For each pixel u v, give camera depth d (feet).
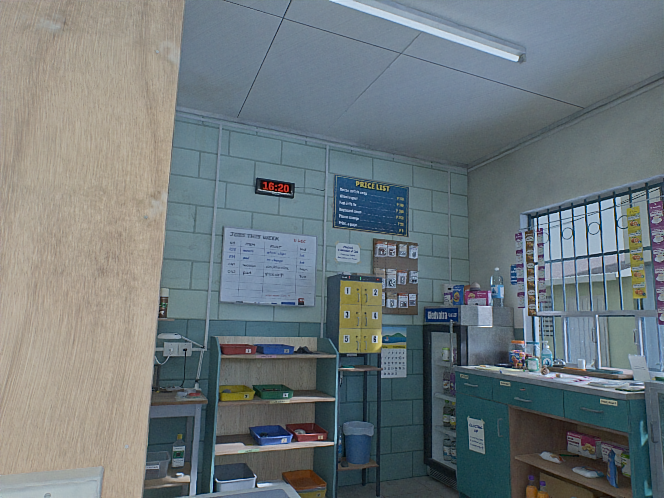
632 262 8.430
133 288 1.688
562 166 10.375
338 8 6.962
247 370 10.168
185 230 10.077
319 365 10.644
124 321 1.661
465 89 9.249
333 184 11.692
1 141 1.581
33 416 1.515
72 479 1.440
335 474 9.400
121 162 1.728
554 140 10.648
